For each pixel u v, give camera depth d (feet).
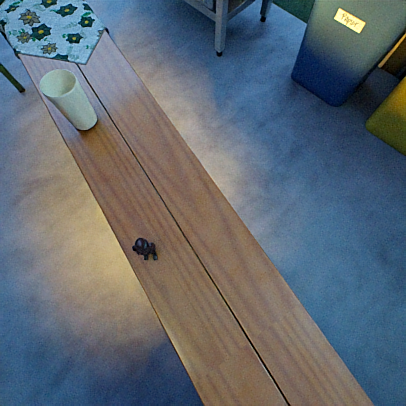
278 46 4.375
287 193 3.442
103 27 2.338
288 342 1.467
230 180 3.507
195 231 1.688
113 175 1.829
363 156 3.639
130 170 1.843
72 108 1.699
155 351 2.801
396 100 3.164
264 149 3.677
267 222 3.302
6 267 3.107
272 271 1.601
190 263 1.617
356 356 2.788
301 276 3.072
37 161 3.604
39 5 2.431
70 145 1.914
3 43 4.382
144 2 4.751
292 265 3.116
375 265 3.119
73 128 1.966
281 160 3.615
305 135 3.759
